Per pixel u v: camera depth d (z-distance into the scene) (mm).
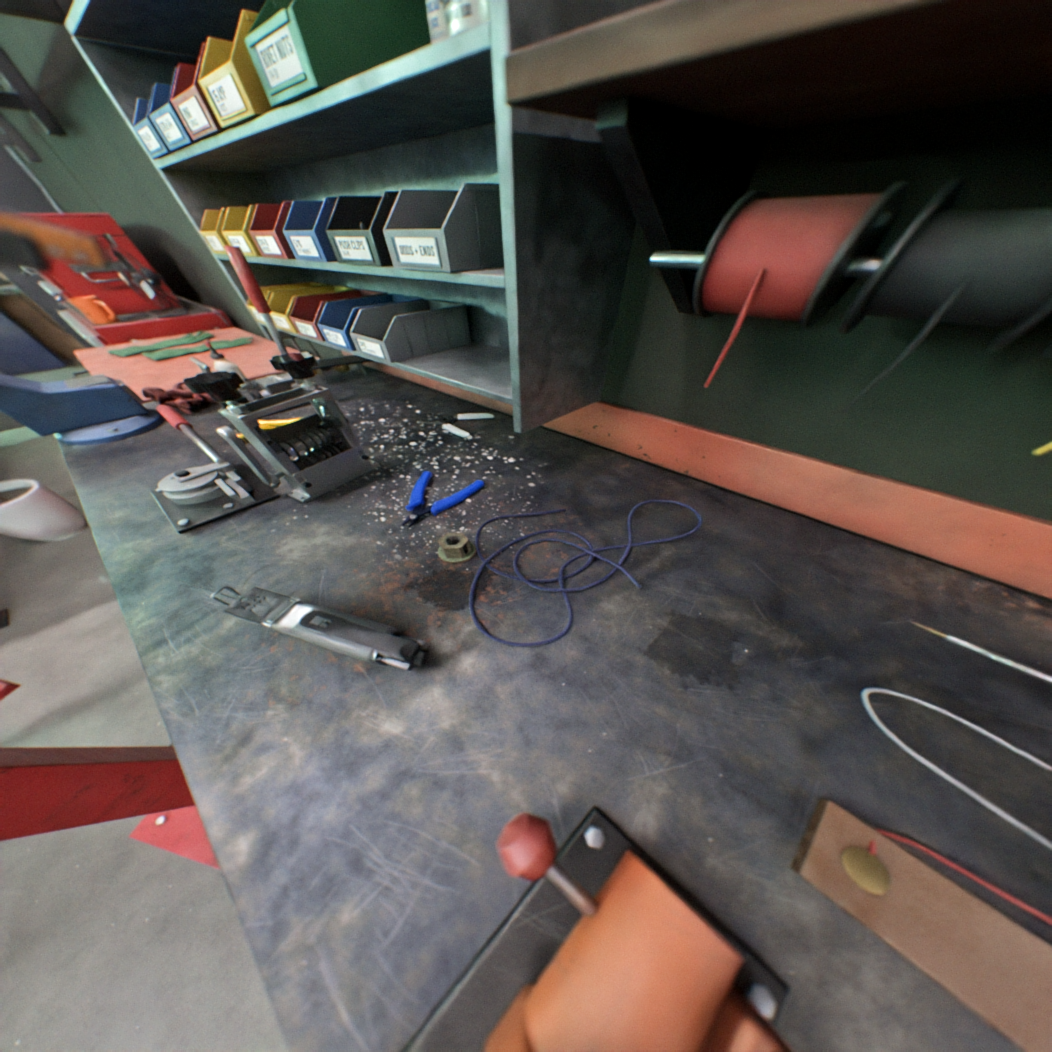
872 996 182
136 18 468
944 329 288
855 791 247
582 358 460
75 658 1187
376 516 489
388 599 381
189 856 799
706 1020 142
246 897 214
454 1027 172
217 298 1472
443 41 232
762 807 241
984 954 185
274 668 324
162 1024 637
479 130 402
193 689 311
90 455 639
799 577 392
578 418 606
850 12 118
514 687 307
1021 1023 170
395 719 289
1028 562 349
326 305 625
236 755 271
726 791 248
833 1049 171
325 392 451
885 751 265
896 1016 178
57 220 1224
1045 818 234
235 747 276
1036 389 279
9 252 100
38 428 629
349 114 342
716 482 517
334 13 288
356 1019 180
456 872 220
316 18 284
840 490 415
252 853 229
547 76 177
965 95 201
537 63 176
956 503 353
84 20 469
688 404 473
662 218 260
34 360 3560
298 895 214
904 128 239
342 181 585
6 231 97
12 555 1572
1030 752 262
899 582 384
